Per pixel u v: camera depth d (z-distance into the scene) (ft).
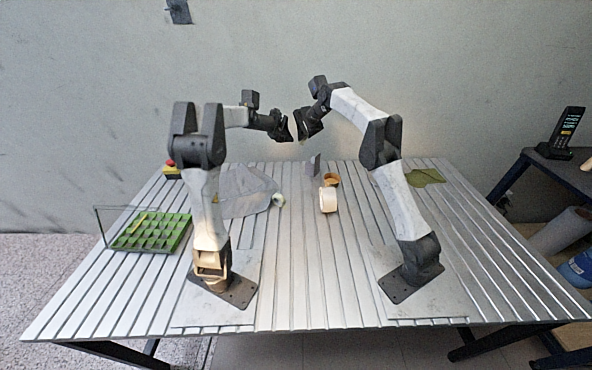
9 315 3.776
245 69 2.679
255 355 3.316
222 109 1.353
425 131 3.251
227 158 3.608
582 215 3.481
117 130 3.262
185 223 2.315
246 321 1.635
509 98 2.909
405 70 2.679
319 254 2.151
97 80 2.775
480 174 3.822
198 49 2.535
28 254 4.707
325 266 2.011
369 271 1.970
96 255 2.121
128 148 3.481
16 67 2.675
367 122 1.655
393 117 1.626
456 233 2.316
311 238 2.254
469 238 2.237
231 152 3.525
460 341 3.432
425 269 1.666
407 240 1.649
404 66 2.649
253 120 2.020
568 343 2.879
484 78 2.738
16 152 3.544
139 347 3.406
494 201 3.852
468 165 3.686
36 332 1.622
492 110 3.024
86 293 1.859
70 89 2.853
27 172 3.836
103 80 2.775
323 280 1.914
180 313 1.681
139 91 2.867
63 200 4.333
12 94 2.901
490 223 2.387
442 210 2.543
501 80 2.754
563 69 2.664
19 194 4.220
